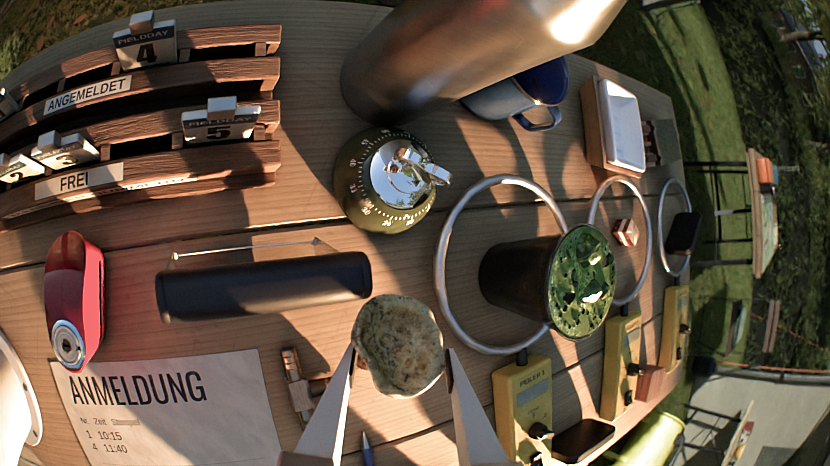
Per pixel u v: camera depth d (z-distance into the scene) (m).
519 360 0.386
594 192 0.455
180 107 0.209
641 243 0.542
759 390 1.918
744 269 3.571
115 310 0.216
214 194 0.259
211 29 0.212
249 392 0.270
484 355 0.385
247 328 0.272
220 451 0.253
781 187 3.301
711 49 3.356
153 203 0.234
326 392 0.190
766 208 1.370
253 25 0.229
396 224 0.304
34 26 0.386
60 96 0.148
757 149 3.632
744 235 3.425
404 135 0.298
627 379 0.486
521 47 0.172
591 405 0.490
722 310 2.942
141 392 0.222
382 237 0.329
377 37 0.239
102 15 0.632
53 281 0.146
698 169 2.490
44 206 0.160
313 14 0.290
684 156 2.318
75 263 0.162
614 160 0.422
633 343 0.487
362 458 0.318
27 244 0.162
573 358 0.459
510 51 0.178
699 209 2.468
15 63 0.374
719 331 2.932
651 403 0.605
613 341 0.477
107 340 0.210
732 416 2.134
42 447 0.134
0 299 0.132
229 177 0.254
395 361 0.234
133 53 0.166
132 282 0.225
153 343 0.232
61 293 0.149
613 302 0.469
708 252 2.547
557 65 0.339
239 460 0.260
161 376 0.233
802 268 3.074
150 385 0.227
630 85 0.544
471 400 0.195
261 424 0.273
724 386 2.273
